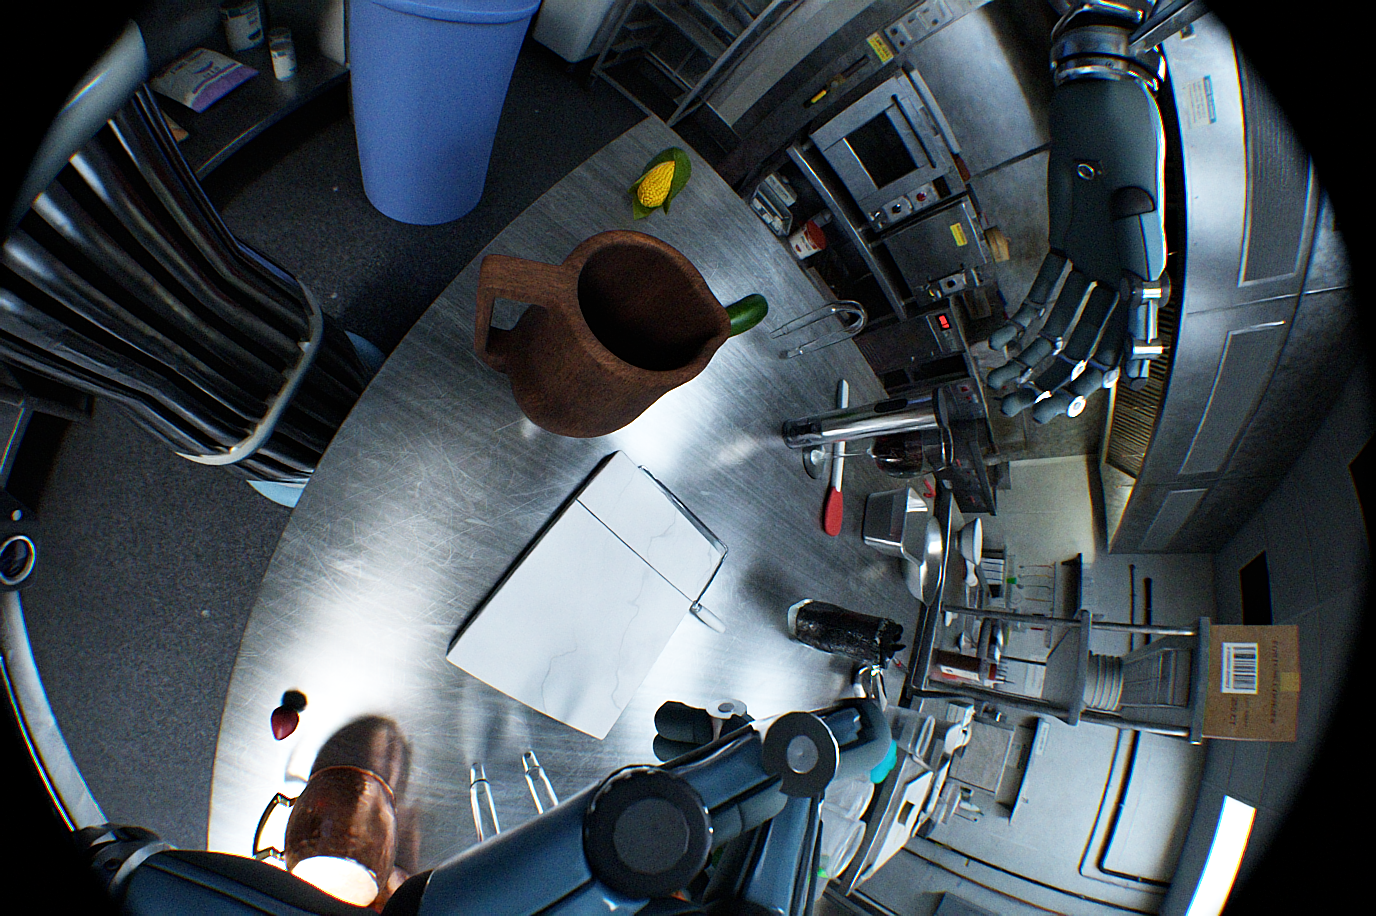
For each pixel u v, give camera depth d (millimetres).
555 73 1210
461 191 871
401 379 246
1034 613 2547
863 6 844
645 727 350
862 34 981
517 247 308
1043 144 973
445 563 257
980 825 1846
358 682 203
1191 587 1315
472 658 244
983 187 1396
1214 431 719
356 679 202
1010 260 1676
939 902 1577
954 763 1284
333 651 196
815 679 552
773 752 57
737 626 445
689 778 54
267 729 148
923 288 1651
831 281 2071
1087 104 61
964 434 2303
